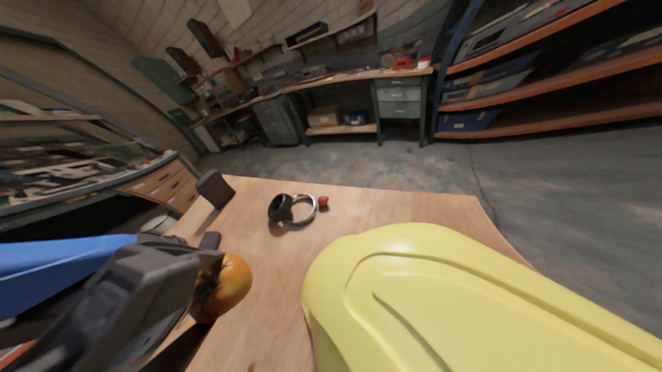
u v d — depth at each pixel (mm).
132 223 2094
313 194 392
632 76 1160
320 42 1491
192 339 118
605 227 756
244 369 179
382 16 1190
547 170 980
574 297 81
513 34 874
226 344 198
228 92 2148
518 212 825
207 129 2661
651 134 1052
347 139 2018
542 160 1039
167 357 113
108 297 59
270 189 452
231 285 128
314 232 314
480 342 60
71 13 2263
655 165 923
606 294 633
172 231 437
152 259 67
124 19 2202
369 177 1444
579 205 822
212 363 193
